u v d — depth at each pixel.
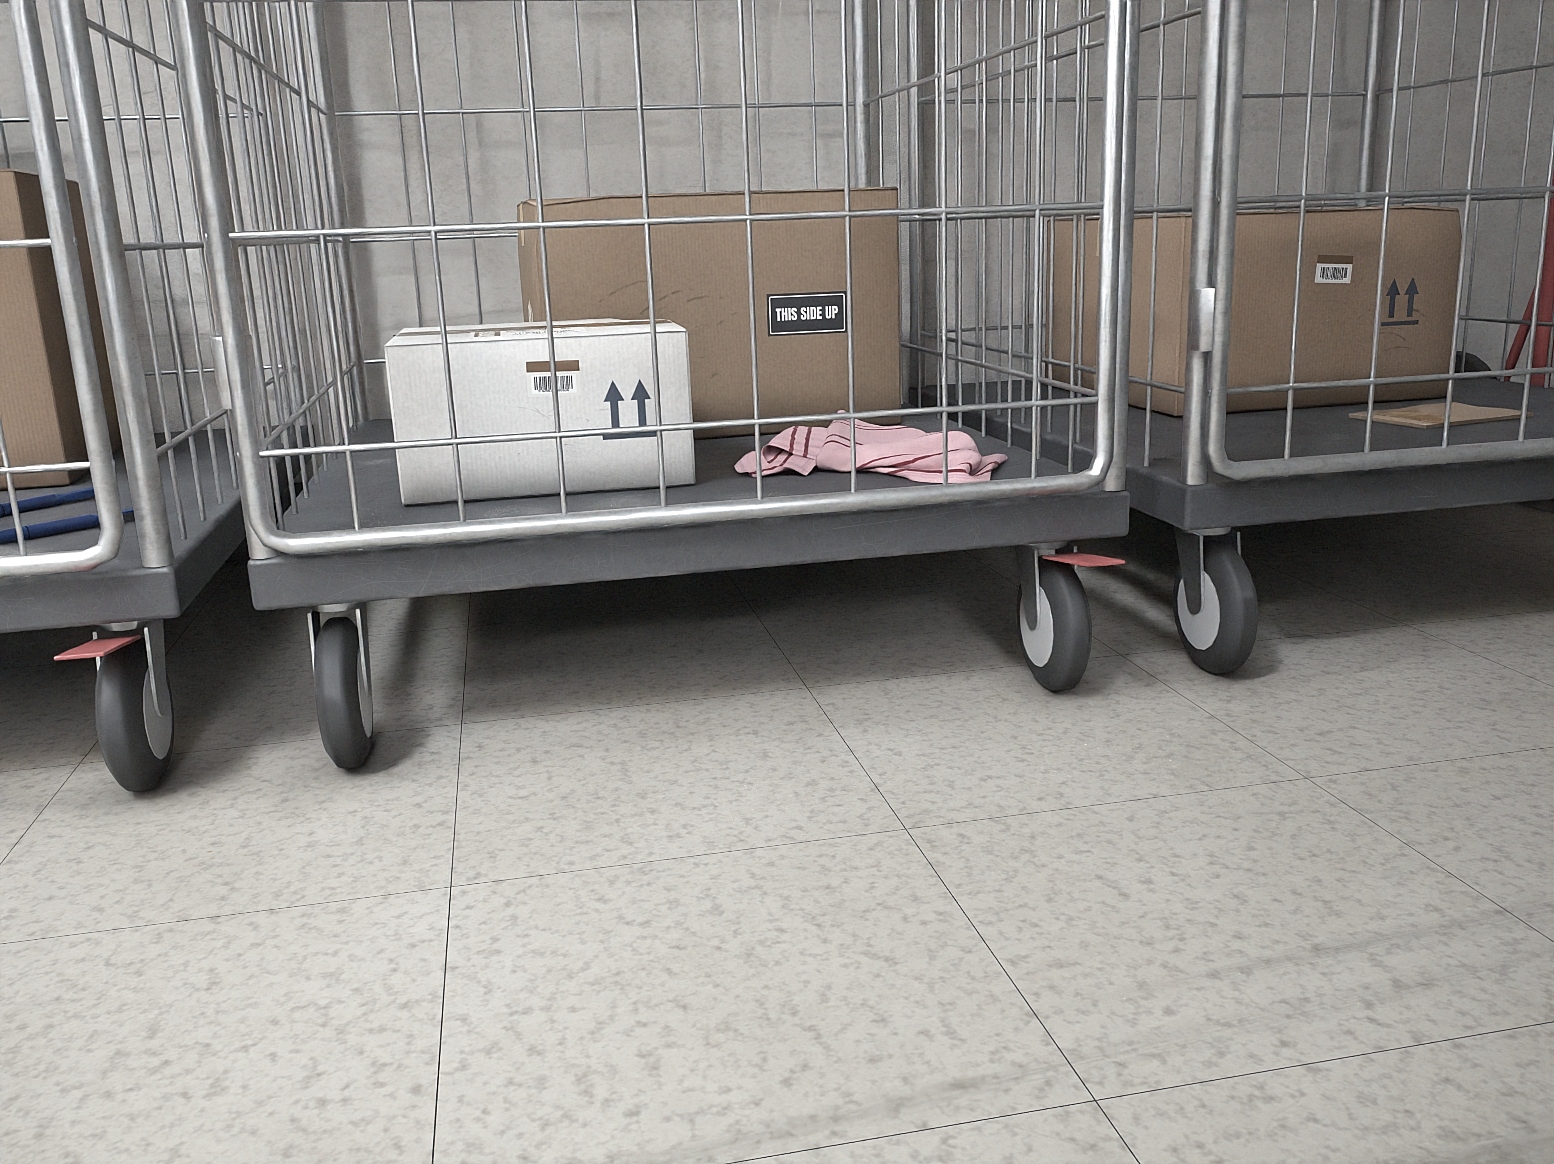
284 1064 0.678
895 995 0.718
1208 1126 0.606
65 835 0.954
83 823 0.973
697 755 1.057
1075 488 1.078
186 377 1.706
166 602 0.972
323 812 0.977
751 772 1.020
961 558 1.645
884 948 0.765
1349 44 1.914
